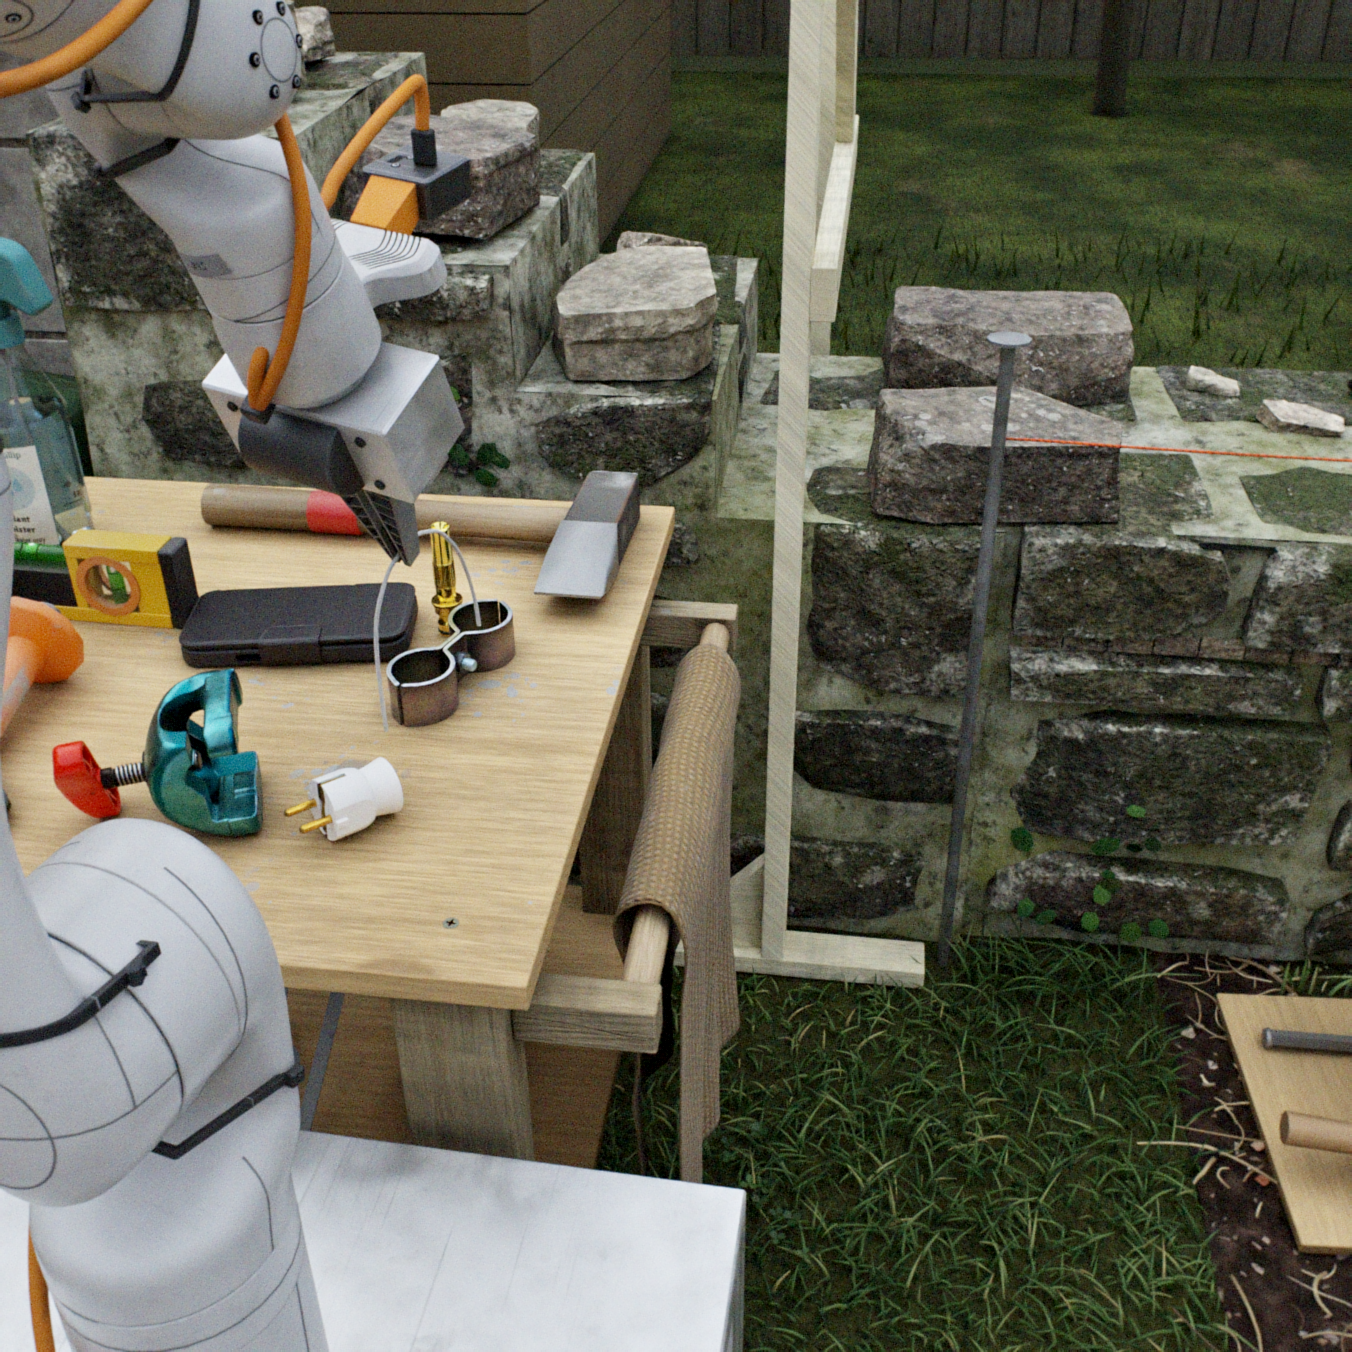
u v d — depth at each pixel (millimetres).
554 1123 1150
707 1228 743
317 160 1275
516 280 1272
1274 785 1352
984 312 1529
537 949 757
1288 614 1270
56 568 1038
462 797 866
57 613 945
